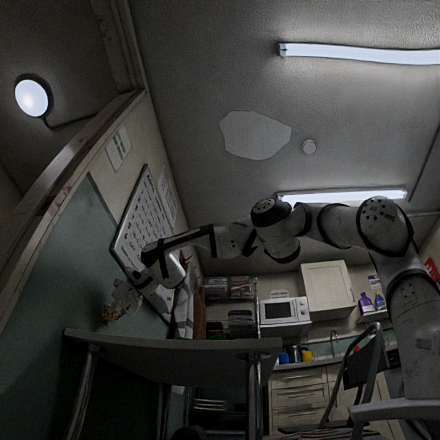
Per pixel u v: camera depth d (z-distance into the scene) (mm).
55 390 491
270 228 671
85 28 1061
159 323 1357
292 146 1671
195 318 1852
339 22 1029
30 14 994
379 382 1365
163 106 1474
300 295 2585
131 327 1012
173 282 807
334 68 1239
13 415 382
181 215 2072
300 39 1134
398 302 367
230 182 1918
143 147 1310
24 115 1422
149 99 1398
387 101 1341
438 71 1143
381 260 481
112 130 936
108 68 1260
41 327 499
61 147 1657
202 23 1093
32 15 997
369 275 2633
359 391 813
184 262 1980
